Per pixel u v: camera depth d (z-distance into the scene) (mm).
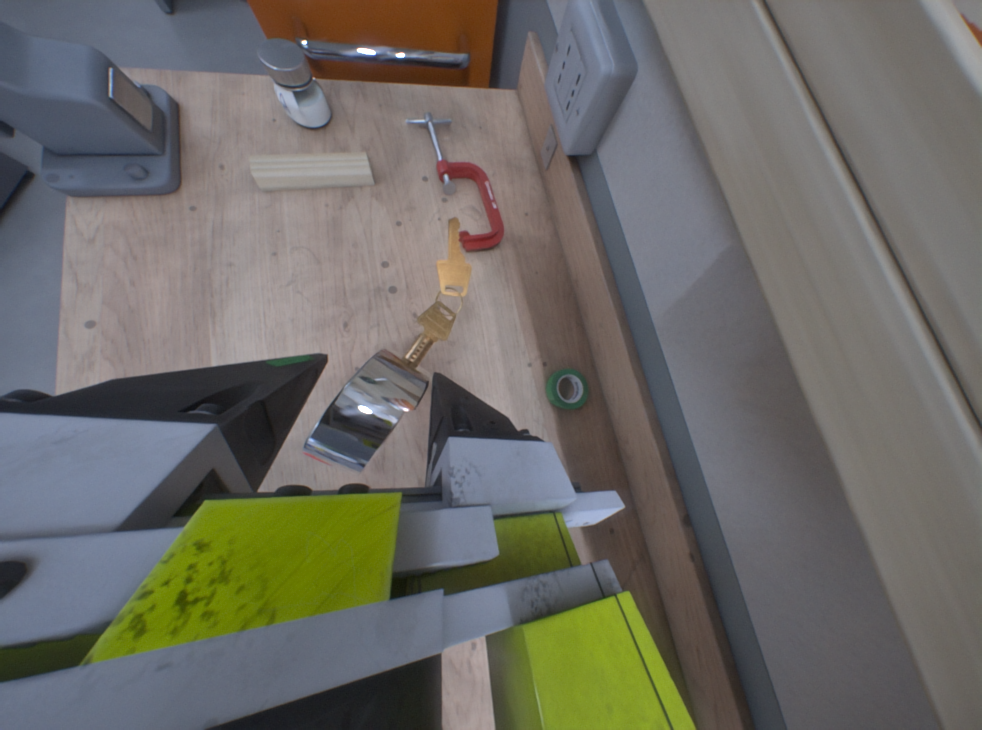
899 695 143
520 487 63
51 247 1007
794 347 54
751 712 233
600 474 322
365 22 410
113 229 274
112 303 261
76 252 264
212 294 280
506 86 496
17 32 223
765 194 54
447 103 392
